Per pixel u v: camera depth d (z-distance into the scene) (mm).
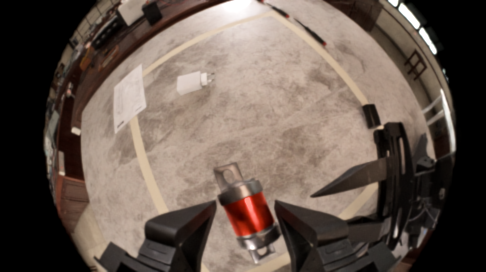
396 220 89
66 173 485
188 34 424
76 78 1170
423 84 1287
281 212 114
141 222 283
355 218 124
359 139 312
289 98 343
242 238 111
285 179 301
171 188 305
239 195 117
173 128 338
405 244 165
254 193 120
